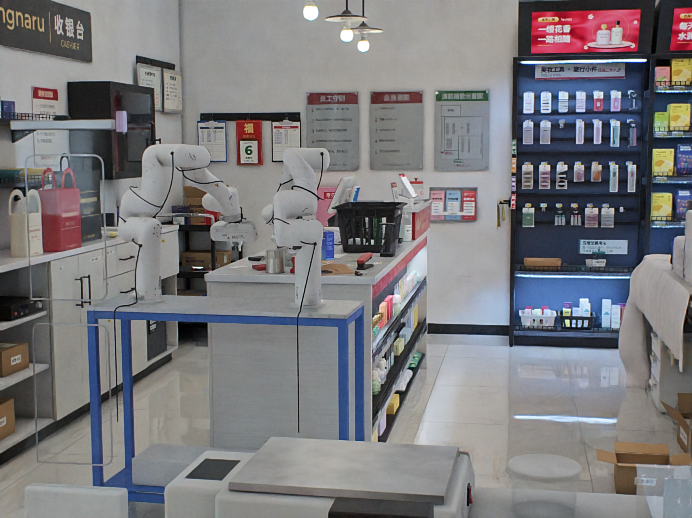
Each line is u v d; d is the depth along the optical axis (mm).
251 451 3794
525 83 7154
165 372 6248
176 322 6564
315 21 7382
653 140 7047
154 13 7043
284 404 3996
